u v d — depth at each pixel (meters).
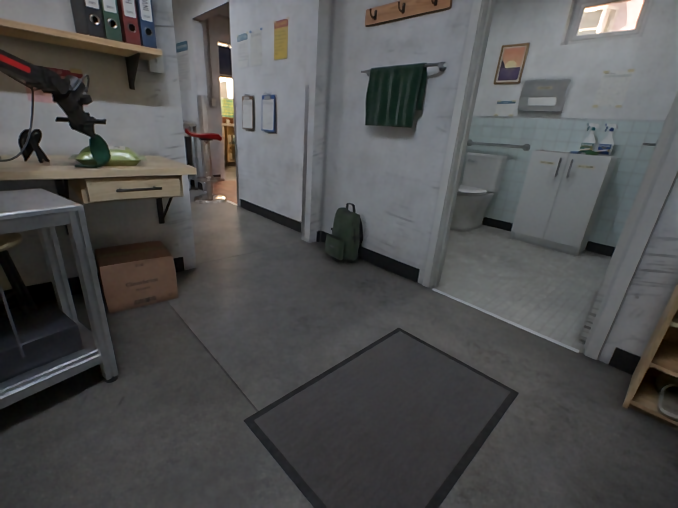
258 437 1.057
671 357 1.255
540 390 1.357
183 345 1.465
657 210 1.319
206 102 4.332
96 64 1.581
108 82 1.632
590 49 2.962
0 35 1.353
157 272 1.731
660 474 1.039
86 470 0.925
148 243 1.893
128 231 1.894
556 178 3.066
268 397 1.220
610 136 2.871
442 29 1.810
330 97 2.530
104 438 1.020
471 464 1.025
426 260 2.168
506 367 1.480
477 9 1.652
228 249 2.609
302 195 2.818
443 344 1.611
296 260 2.494
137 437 1.031
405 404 1.227
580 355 1.606
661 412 1.219
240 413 1.144
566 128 3.199
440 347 1.586
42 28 1.258
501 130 3.627
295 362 1.412
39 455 0.956
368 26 2.154
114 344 1.439
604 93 2.951
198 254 2.468
